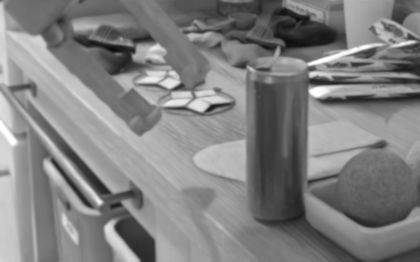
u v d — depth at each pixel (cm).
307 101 68.9
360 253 63.1
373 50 102.9
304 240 66.9
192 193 75.2
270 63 71.0
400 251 64.2
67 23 77.4
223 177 78.8
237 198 74.4
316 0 136.6
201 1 154.7
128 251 107.2
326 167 79.9
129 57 113.6
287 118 67.5
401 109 99.2
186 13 149.6
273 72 68.5
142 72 111.8
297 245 66.1
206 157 83.0
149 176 82.5
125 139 88.1
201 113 95.8
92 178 142.8
